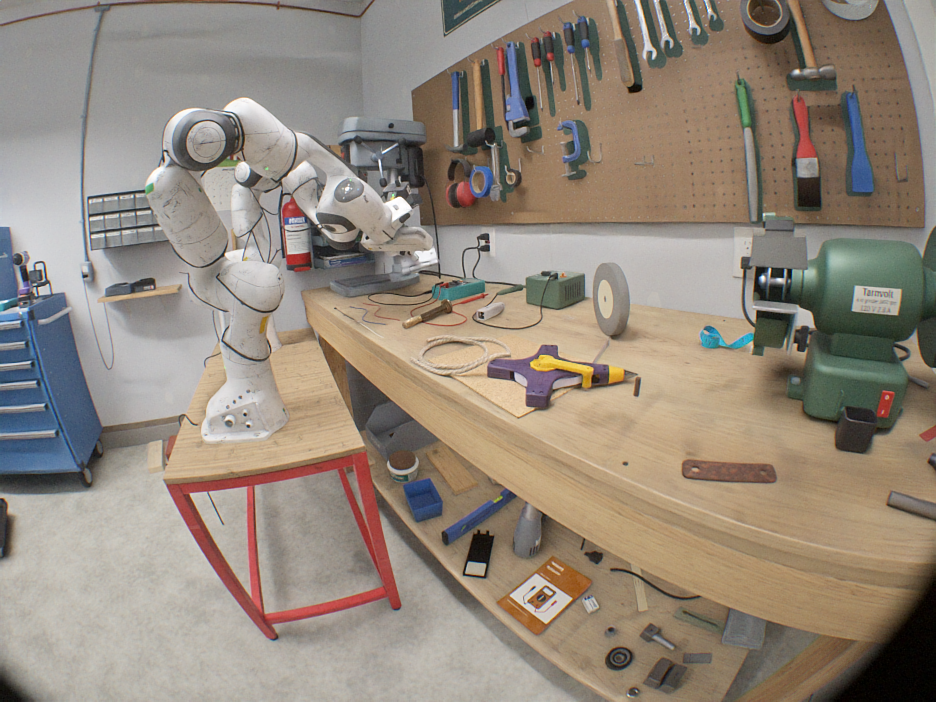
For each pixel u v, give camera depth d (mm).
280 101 1848
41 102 1007
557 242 1050
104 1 1120
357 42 2093
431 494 1008
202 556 788
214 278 631
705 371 417
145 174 1444
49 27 932
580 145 864
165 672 272
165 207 484
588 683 282
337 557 905
